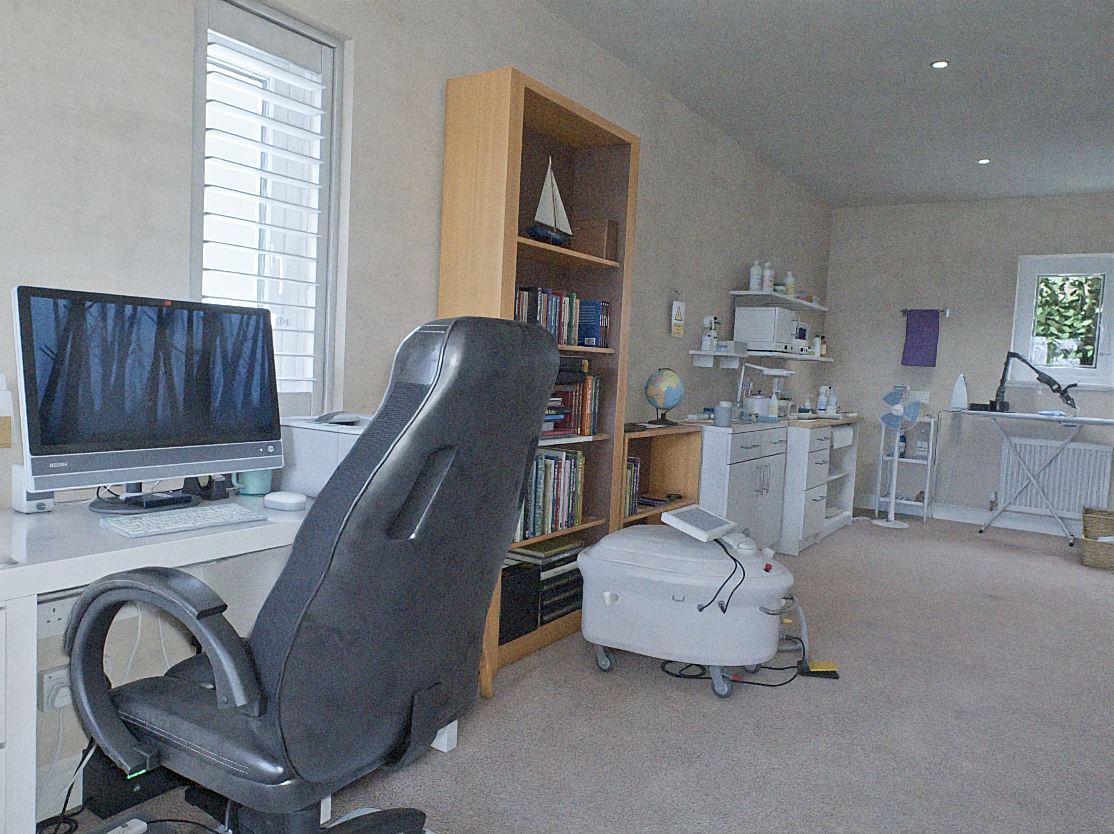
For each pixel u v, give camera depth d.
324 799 1.833
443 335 1.074
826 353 6.731
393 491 1.080
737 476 4.088
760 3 3.003
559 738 2.304
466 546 1.226
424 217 2.670
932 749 2.355
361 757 1.204
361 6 2.378
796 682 2.810
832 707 2.615
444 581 1.219
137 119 1.858
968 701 2.721
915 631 3.444
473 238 2.629
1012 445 5.900
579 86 3.377
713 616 2.587
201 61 2.033
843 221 6.623
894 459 5.848
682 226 4.314
